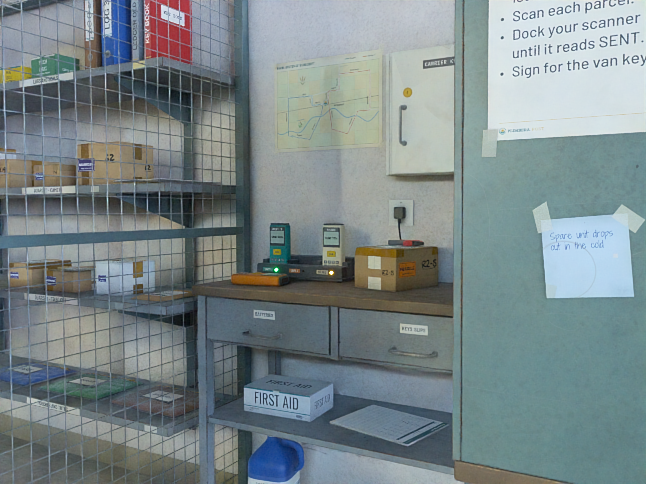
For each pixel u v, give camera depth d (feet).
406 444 5.522
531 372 2.668
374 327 5.354
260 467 6.491
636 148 2.437
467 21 2.749
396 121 6.353
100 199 9.035
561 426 2.615
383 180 6.799
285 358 7.528
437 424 6.026
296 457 6.684
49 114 9.524
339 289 5.899
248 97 7.550
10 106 9.016
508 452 2.730
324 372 7.263
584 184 2.536
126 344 8.879
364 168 6.908
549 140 2.596
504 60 2.669
